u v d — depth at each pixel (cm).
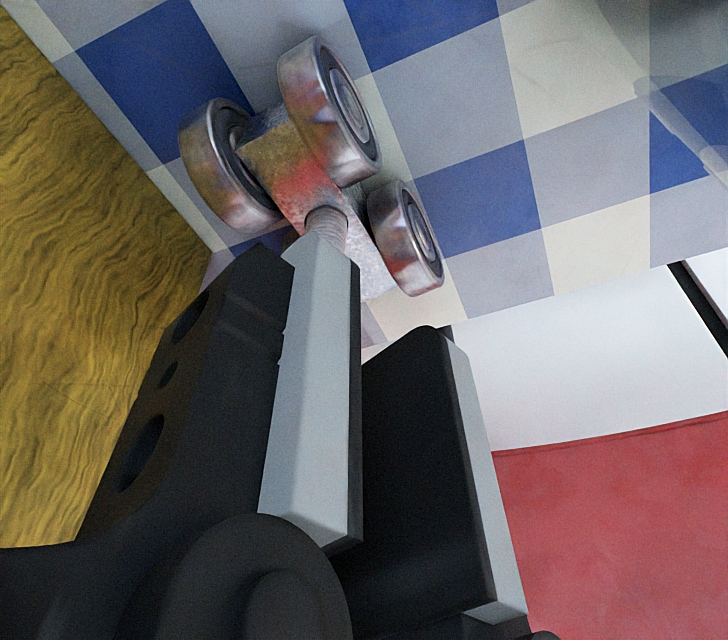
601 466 39.8
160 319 12.1
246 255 5.1
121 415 10.2
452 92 11.9
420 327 7.1
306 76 9.3
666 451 38.8
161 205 13.5
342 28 10.9
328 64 10.1
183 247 13.9
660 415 47.3
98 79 11.6
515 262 15.7
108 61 11.3
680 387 48.3
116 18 10.7
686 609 34.1
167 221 13.5
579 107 12.1
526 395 54.3
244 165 10.9
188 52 11.2
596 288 59.9
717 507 36.0
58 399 9.0
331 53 10.7
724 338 51.1
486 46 11.1
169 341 5.1
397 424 6.4
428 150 12.9
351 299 5.4
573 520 38.7
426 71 11.5
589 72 11.5
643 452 39.3
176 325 5.3
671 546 36.0
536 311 61.2
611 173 13.4
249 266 5.1
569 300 60.3
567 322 58.4
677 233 14.9
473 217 14.4
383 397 6.9
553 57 11.3
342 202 11.4
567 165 13.3
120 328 10.9
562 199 14.0
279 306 5.1
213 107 10.6
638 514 37.6
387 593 5.0
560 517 39.0
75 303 10.0
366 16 10.7
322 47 10.3
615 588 35.9
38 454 8.4
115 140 12.5
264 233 14.8
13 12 10.7
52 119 10.8
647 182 13.6
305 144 9.7
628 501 38.2
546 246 15.2
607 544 37.3
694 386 47.9
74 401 9.3
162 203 13.6
